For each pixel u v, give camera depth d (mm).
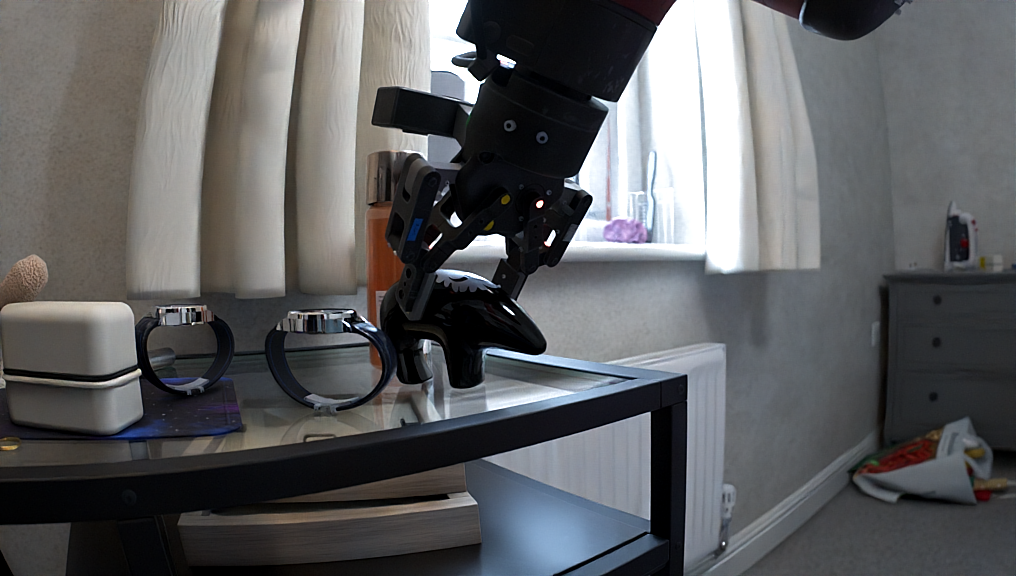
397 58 568
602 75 305
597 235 1264
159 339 515
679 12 1289
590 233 1249
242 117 444
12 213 376
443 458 273
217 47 431
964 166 2106
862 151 2064
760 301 1428
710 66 1169
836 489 1827
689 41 1272
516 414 309
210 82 428
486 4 293
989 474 1593
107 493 153
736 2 1109
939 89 2162
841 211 1860
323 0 496
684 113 1289
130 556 155
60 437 178
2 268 366
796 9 254
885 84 2344
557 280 952
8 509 115
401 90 342
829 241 1770
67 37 410
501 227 364
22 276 195
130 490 161
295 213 568
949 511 1512
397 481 393
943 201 2181
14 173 376
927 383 1947
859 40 2168
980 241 2065
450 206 357
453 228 340
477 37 287
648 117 1362
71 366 188
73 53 420
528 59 298
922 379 1959
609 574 355
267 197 449
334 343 680
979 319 1809
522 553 379
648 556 384
